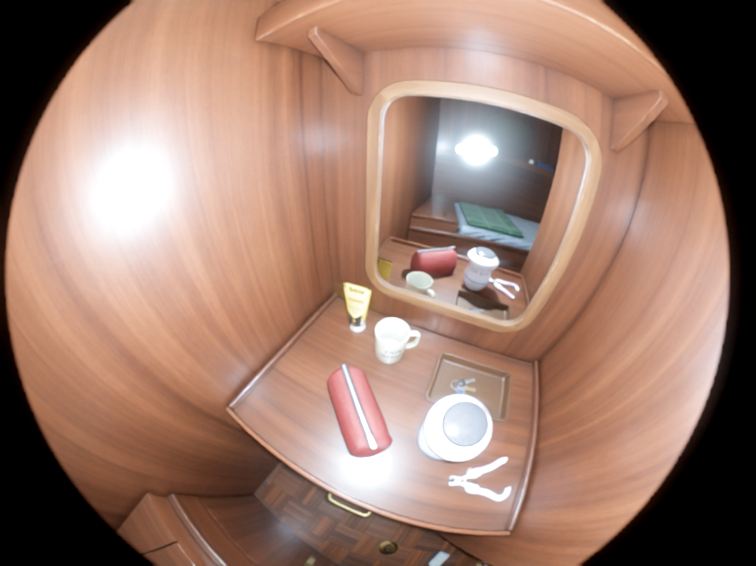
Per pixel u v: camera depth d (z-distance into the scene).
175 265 0.221
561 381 0.300
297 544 0.266
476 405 0.258
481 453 0.290
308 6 0.094
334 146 0.415
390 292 0.559
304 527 0.376
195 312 0.269
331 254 0.612
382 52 0.242
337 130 0.389
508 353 0.491
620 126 0.087
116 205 0.112
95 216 0.085
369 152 0.375
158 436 0.171
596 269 0.259
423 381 0.459
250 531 0.210
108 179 0.088
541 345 0.420
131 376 0.149
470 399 0.278
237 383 0.386
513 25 0.071
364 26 0.153
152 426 0.166
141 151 0.117
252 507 0.360
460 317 0.491
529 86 0.171
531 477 0.193
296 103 0.306
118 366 0.128
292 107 0.304
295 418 0.373
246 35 0.132
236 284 0.343
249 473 0.445
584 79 0.088
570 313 0.336
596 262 0.253
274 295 0.449
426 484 0.253
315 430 0.355
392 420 0.381
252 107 0.235
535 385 0.387
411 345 0.517
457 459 0.204
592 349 0.235
